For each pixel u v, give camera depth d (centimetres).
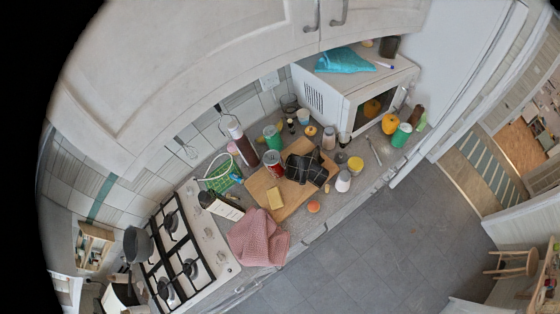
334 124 68.6
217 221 64.3
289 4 21.2
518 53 39.2
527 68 80.9
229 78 28.2
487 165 180.5
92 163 23.1
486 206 160.9
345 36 36.7
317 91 61.3
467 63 44.0
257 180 68.3
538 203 75.9
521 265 106.5
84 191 22.1
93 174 25.1
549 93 127.2
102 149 13.7
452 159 181.0
